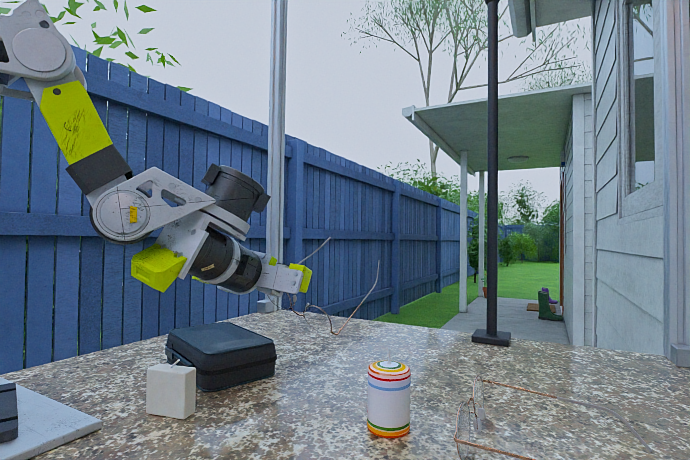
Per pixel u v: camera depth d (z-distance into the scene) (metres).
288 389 0.435
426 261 7.100
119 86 1.927
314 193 3.658
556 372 0.501
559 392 0.435
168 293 2.240
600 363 0.540
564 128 4.516
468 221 10.968
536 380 0.472
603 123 1.765
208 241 0.372
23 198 1.607
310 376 0.477
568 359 0.557
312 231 3.541
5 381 0.418
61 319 1.737
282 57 0.927
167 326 2.233
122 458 0.293
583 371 0.506
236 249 0.418
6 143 1.553
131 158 2.036
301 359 0.544
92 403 0.388
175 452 0.303
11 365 1.568
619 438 0.332
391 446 0.317
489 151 0.663
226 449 0.309
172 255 0.361
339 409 0.386
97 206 0.327
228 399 0.405
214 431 0.337
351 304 4.255
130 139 2.030
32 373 0.467
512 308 6.007
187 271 0.359
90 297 1.850
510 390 0.440
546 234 19.192
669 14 0.564
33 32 0.307
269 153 0.914
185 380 0.358
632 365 0.532
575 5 2.151
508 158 6.171
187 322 2.359
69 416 0.341
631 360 0.554
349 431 0.341
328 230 3.802
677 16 0.565
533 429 0.348
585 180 3.416
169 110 2.188
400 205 5.531
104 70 1.905
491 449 0.264
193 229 0.371
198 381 0.433
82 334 1.817
